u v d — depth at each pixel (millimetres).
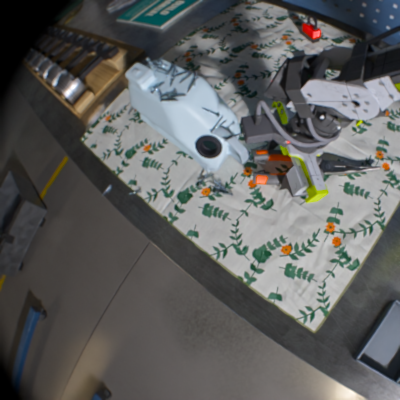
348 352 444
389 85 243
